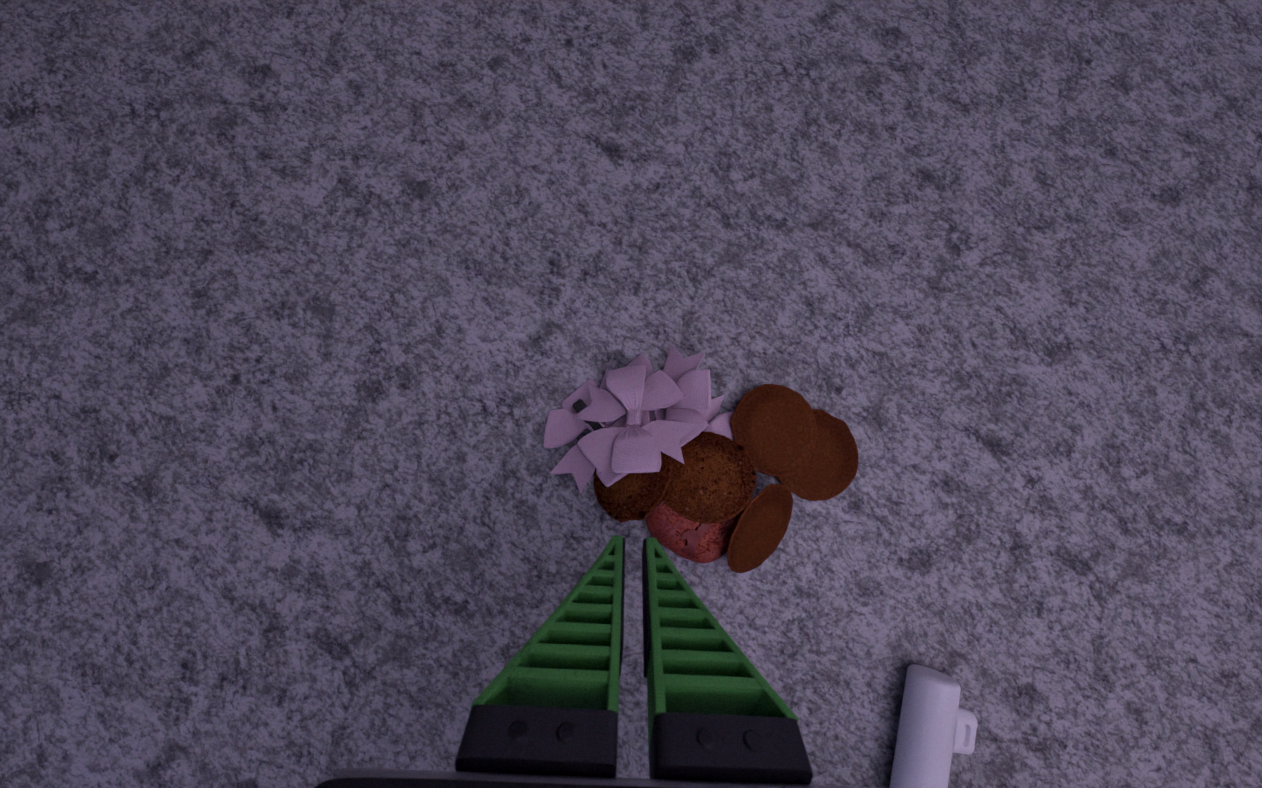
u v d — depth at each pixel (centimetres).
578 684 12.9
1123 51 39.3
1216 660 32.2
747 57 38.2
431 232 35.2
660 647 14.0
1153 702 31.6
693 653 13.9
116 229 34.5
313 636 30.8
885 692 31.2
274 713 30.0
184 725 29.8
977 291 35.7
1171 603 32.6
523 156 36.3
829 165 36.9
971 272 35.9
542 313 34.5
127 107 36.0
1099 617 32.4
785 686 31.1
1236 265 36.6
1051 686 31.6
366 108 36.5
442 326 34.1
